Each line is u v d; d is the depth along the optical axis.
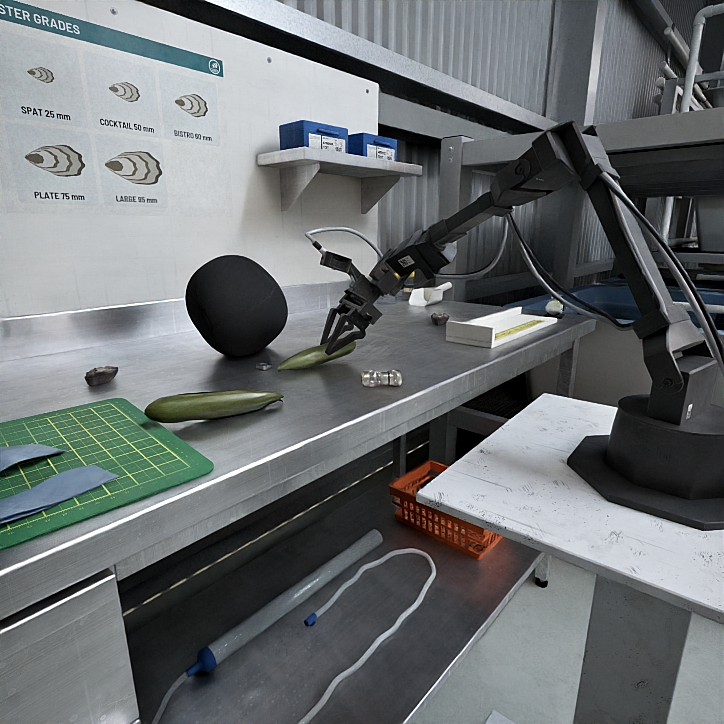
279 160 1.270
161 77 1.104
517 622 1.427
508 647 1.342
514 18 2.513
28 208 0.960
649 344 0.516
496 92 2.550
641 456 0.519
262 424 0.600
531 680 1.243
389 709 0.984
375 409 0.650
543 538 0.451
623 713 0.609
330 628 1.184
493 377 0.900
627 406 0.558
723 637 1.373
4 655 0.354
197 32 1.147
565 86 2.930
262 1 1.270
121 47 1.032
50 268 1.008
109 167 1.056
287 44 1.516
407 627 1.187
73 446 0.534
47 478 0.465
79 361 0.891
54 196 0.989
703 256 3.958
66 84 0.970
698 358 0.542
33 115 0.939
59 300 1.031
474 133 2.153
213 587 1.321
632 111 4.292
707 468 0.490
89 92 1.002
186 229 1.215
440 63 2.118
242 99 1.265
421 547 1.485
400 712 0.978
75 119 0.993
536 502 0.511
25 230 0.963
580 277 4.048
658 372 0.505
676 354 1.544
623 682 0.600
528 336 1.091
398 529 1.575
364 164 1.368
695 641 1.360
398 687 1.031
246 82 1.265
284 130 1.299
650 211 4.134
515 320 1.218
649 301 0.528
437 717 1.150
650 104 4.676
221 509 0.479
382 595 1.291
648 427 0.512
